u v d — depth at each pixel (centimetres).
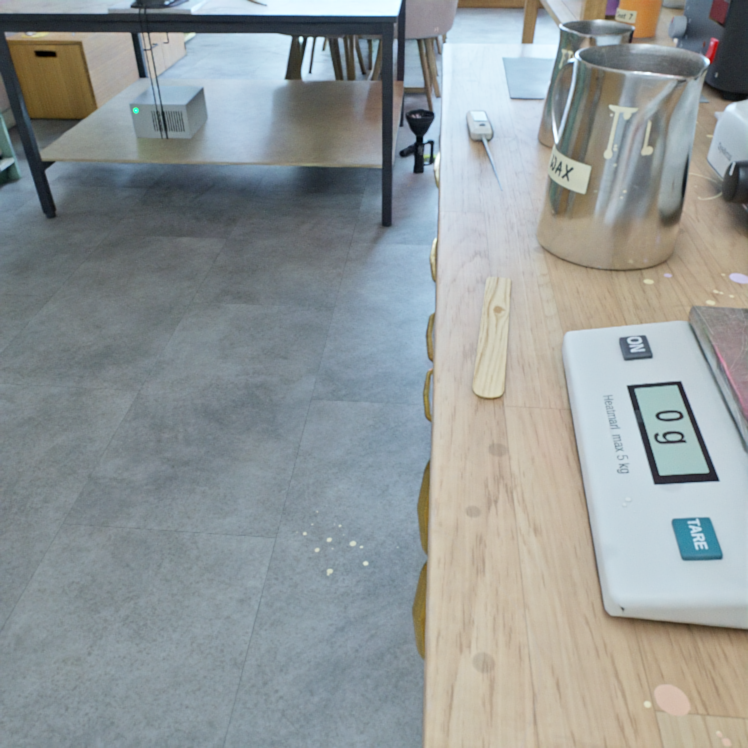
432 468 34.6
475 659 26.2
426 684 25.6
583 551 30.2
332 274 237.7
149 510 152.0
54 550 143.4
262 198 291.5
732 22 81.0
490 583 28.9
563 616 27.6
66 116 380.7
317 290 228.9
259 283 233.0
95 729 113.7
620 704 24.8
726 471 30.1
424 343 203.4
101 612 131.4
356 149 271.1
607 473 31.4
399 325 211.4
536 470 34.2
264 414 178.0
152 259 247.7
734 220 57.5
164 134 283.0
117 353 200.5
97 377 191.3
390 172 255.0
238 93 337.4
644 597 26.1
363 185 302.2
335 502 153.4
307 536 145.8
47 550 143.4
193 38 554.5
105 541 145.1
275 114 309.1
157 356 199.2
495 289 48.3
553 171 50.7
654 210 48.1
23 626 129.2
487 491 33.1
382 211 264.3
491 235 55.6
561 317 45.6
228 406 180.7
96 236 263.2
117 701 117.5
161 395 184.6
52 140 354.3
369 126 294.2
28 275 238.8
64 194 296.7
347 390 185.7
